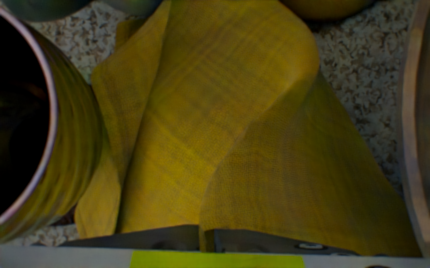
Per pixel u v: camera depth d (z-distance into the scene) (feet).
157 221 0.809
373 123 1.012
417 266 0.395
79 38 1.038
